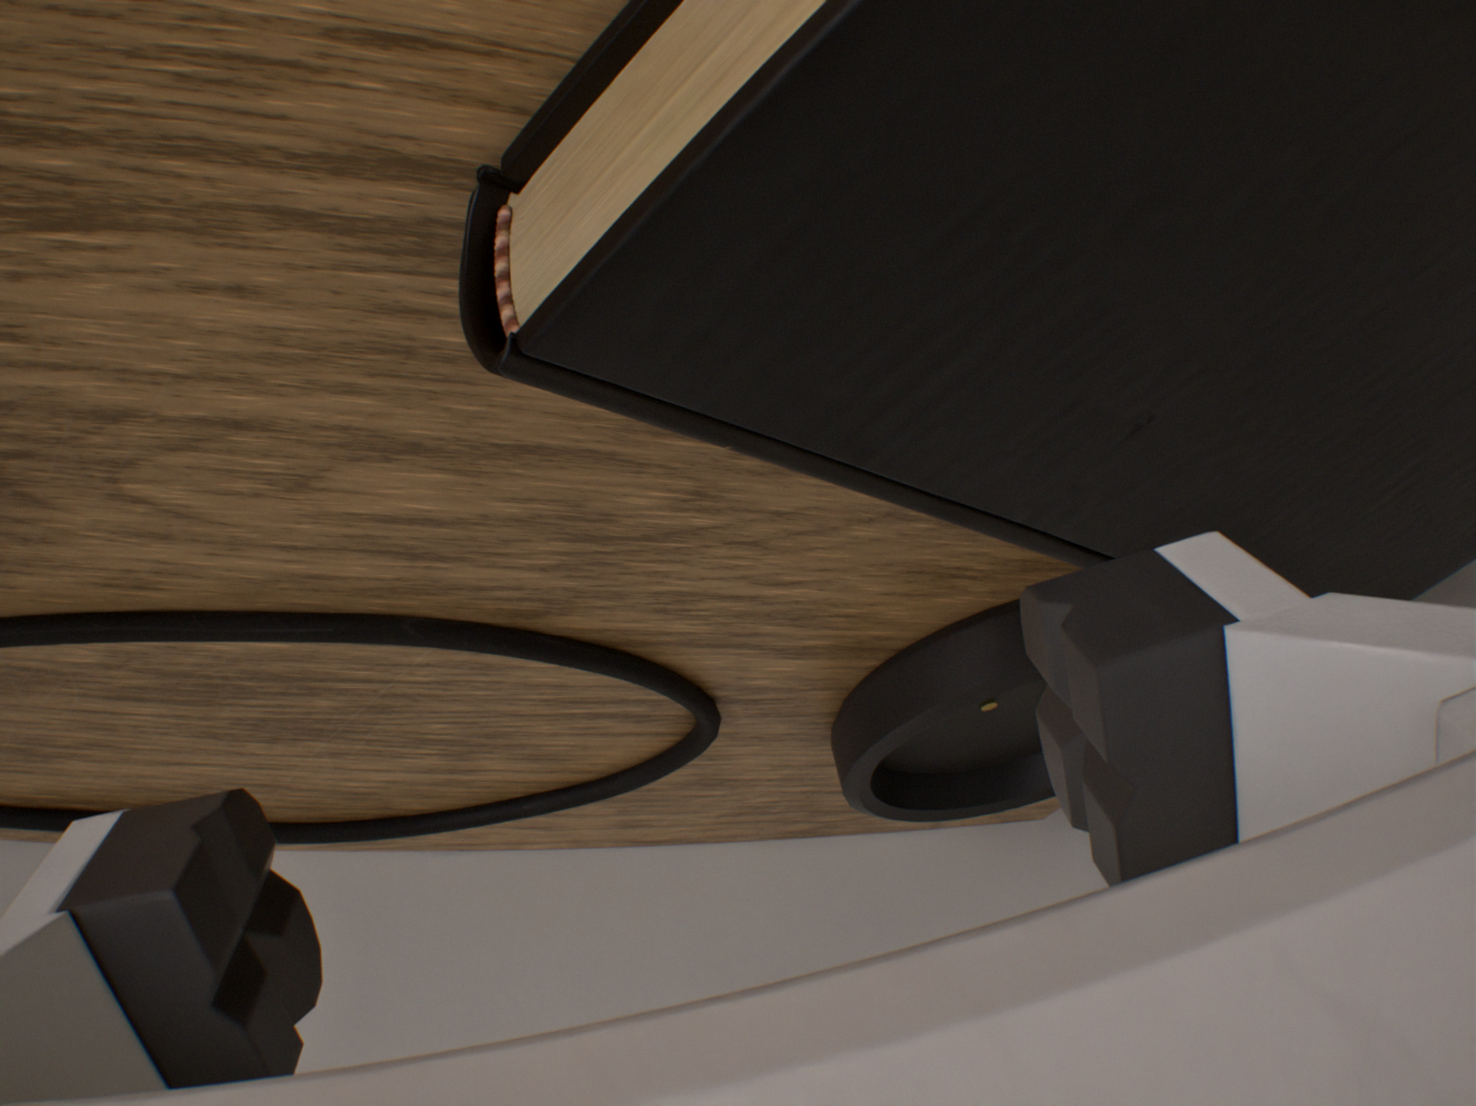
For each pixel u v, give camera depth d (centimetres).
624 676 24.2
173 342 14.9
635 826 33.2
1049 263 12.3
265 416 16.5
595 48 12.4
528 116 13.2
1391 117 11.1
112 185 12.5
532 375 12.4
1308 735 6.6
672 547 21.5
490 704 25.3
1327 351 14.6
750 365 12.9
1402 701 5.9
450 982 30.7
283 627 20.5
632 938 33.5
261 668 22.3
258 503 18.1
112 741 23.6
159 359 15.1
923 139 10.6
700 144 10.4
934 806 32.0
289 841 28.5
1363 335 14.5
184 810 8.2
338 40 11.8
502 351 12.2
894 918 37.2
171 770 25.3
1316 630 6.4
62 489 16.7
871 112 10.2
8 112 11.3
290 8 11.3
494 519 19.7
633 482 19.6
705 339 12.4
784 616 24.5
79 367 14.8
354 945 30.2
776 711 28.4
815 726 29.6
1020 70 10.1
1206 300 13.3
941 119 10.4
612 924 33.5
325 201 13.6
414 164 13.4
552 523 20.2
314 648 22.0
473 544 20.2
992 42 9.7
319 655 22.3
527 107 13.1
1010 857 40.3
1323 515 18.7
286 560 19.5
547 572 21.4
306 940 8.9
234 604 20.3
